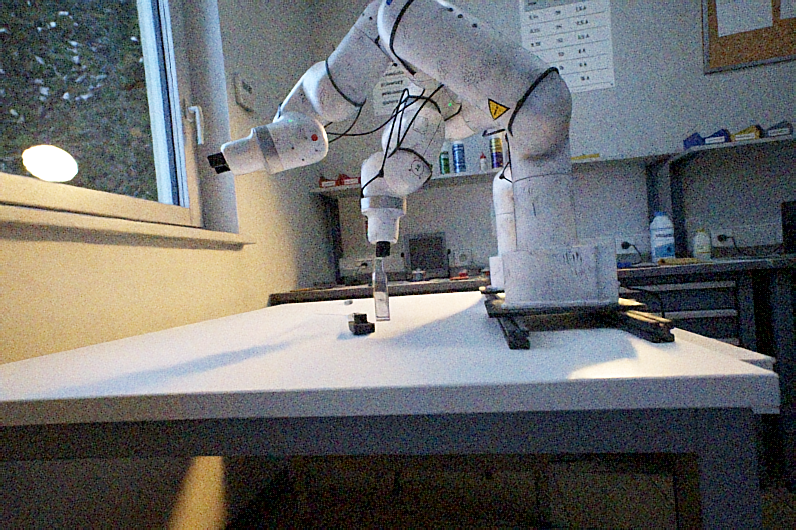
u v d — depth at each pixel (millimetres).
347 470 1308
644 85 1964
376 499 1453
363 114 2204
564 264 498
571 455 1612
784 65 1865
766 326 1439
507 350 395
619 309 468
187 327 842
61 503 779
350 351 451
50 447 361
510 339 407
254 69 1594
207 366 427
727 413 280
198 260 1194
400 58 519
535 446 300
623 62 1975
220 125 1405
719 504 283
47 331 772
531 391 289
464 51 449
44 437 362
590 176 2023
